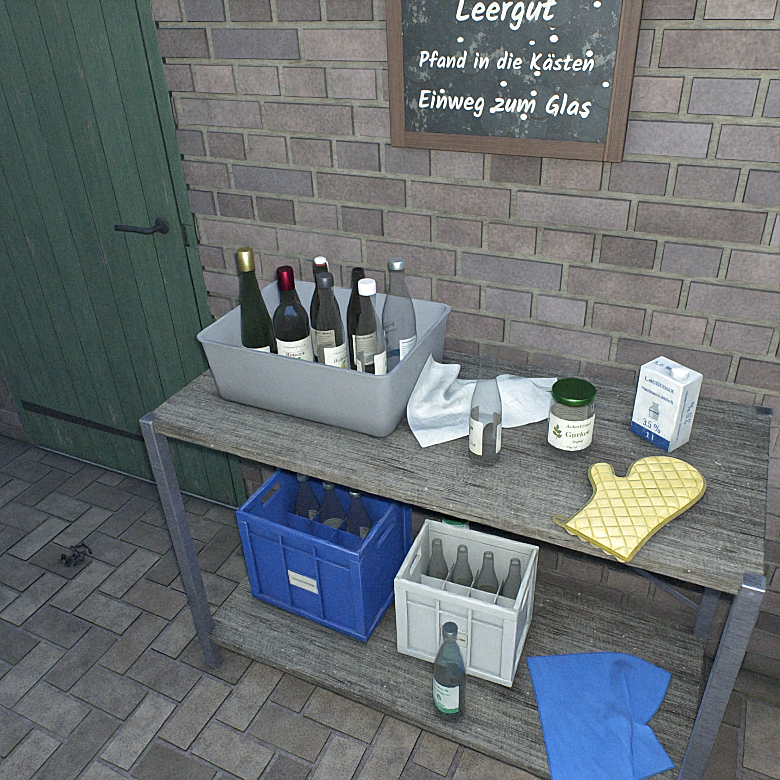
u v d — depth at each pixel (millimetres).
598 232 1514
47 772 1772
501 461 1390
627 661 1803
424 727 1698
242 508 1866
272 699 1917
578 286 1587
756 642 1864
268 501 1979
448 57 1441
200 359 2252
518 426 1488
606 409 1527
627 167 1420
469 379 1655
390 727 1834
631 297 1547
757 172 1323
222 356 1538
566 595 1996
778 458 1593
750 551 1163
